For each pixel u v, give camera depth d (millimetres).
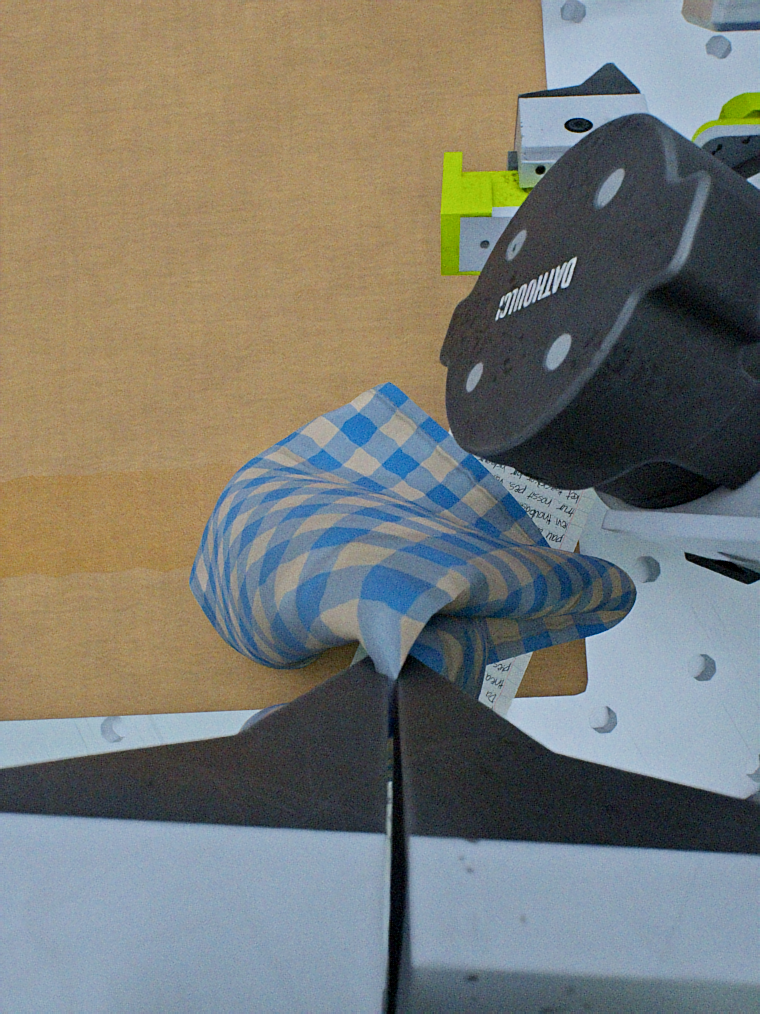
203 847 52
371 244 325
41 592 322
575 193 120
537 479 128
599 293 102
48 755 320
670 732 308
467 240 202
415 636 108
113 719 332
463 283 322
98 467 324
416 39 330
